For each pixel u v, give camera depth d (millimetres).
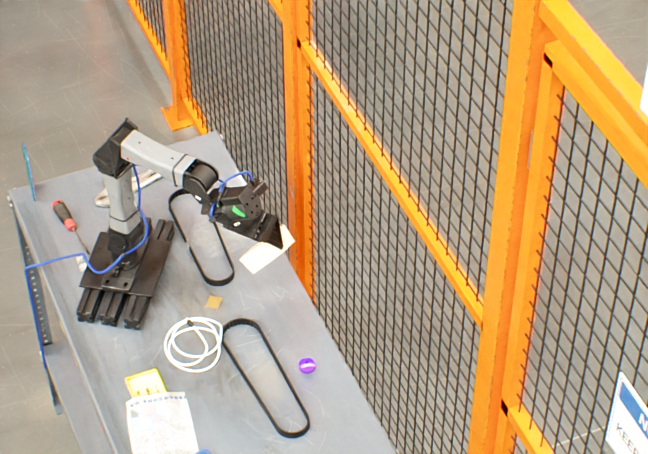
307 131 4320
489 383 3454
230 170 4273
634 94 2517
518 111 2891
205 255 4057
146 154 3602
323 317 4737
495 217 3146
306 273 4726
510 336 3291
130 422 3688
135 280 3936
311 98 4241
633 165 2556
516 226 3103
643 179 2537
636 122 2497
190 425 3681
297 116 4309
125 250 3886
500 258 3183
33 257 4104
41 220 4148
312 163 4414
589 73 2601
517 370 3338
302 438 3655
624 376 2819
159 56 5795
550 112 2813
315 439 3652
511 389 3379
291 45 4127
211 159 4303
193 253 4035
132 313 3878
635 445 2850
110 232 3868
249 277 4003
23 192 4221
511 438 3517
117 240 3860
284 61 4228
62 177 4259
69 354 4672
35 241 4095
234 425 3682
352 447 3636
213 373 3789
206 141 4353
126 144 3611
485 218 3276
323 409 3713
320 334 3872
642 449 2826
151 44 5868
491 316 3325
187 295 3963
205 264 4035
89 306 3885
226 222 3621
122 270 3952
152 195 4209
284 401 3730
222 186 3604
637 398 2786
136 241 3880
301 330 3881
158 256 3992
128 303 3892
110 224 3842
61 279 4003
